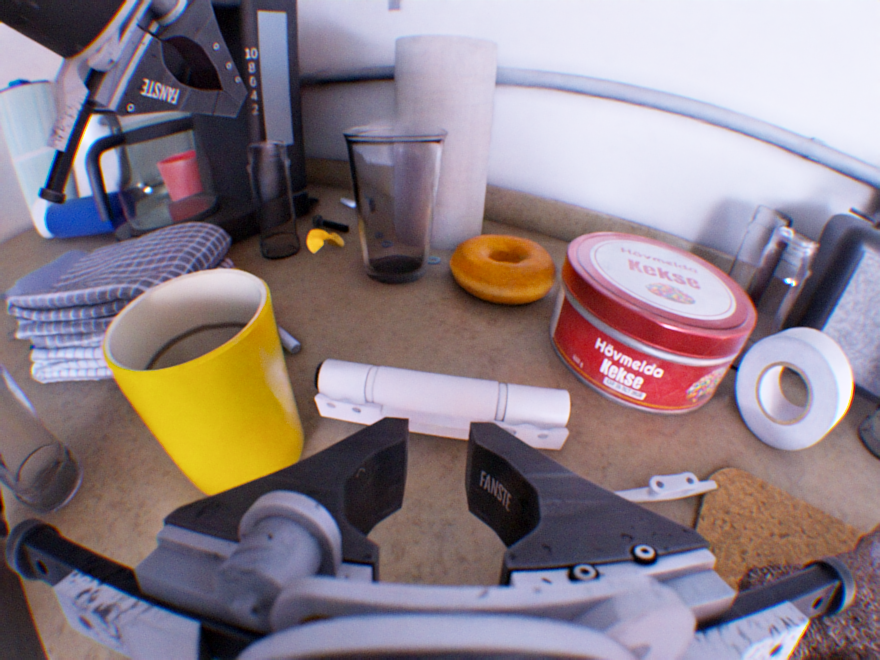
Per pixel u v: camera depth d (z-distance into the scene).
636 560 0.052
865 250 0.169
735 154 0.300
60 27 0.070
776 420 0.186
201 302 0.172
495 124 0.442
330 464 0.088
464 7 0.372
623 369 0.219
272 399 0.152
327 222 0.453
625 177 0.388
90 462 0.164
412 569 0.146
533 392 0.194
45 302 0.181
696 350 0.188
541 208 0.454
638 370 0.212
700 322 0.191
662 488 0.164
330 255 0.397
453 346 0.277
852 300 0.187
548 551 0.057
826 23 0.173
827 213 0.260
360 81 0.510
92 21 0.077
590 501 0.074
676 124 0.323
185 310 0.168
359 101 0.531
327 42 0.498
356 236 0.442
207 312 0.176
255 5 0.289
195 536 0.052
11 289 0.310
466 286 0.323
